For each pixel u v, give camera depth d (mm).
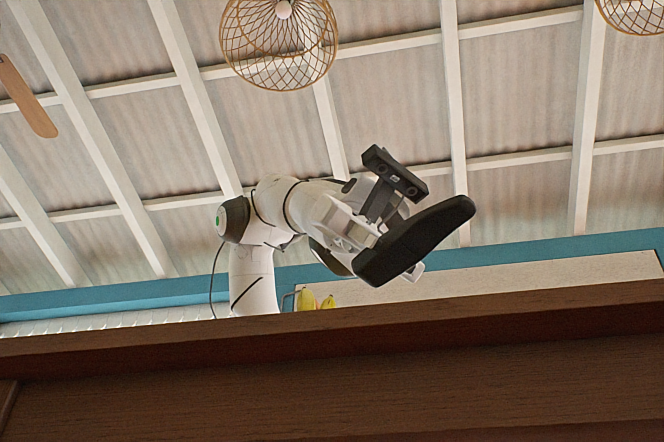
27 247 3979
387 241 846
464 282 3328
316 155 3378
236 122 3267
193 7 2849
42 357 778
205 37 2950
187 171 3501
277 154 3388
